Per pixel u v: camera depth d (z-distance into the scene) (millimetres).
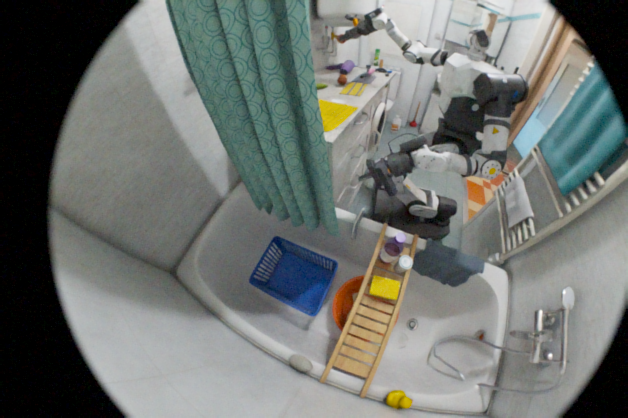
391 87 1745
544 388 205
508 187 752
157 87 330
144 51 219
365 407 358
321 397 351
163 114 401
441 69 1593
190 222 694
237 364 327
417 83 1880
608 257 184
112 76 172
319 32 927
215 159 727
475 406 360
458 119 582
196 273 644
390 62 1621
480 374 452
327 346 745
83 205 211
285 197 709
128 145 320
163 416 74
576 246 323
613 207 188
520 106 1397
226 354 343
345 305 970
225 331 482
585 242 287
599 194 225
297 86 381
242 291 893
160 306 319
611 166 193
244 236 1004
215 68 275
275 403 246
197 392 157
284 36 264
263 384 300
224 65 282
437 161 523
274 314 869
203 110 554
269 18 201
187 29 217
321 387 416
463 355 614
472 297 751
